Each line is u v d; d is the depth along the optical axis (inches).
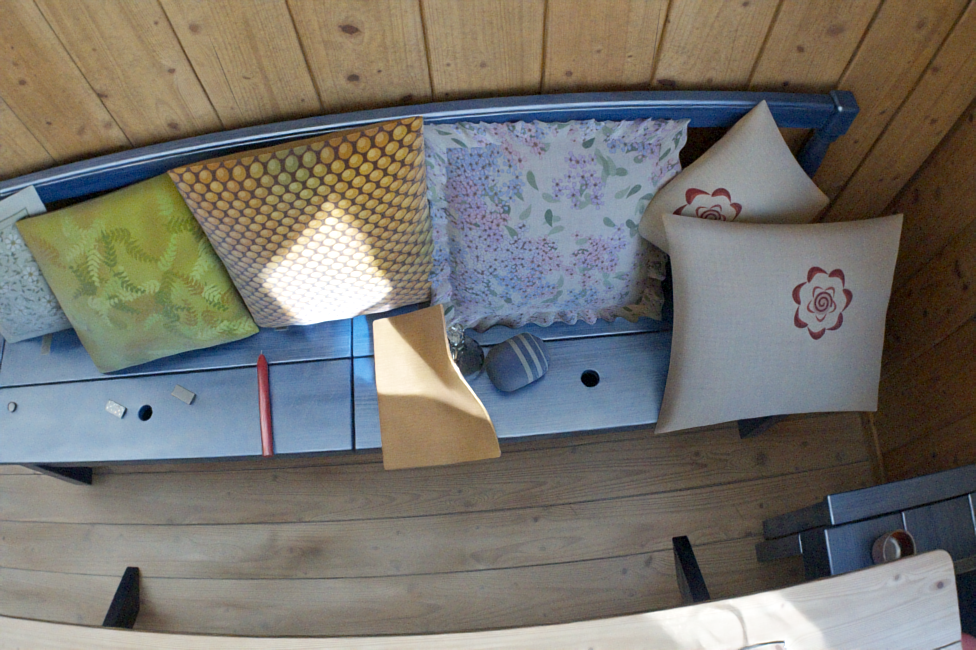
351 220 37.68
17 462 44.74
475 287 44.13
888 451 59.10
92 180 38.23
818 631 29.33
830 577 30.38
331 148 35.62
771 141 38.67
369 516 60.80
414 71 36.98
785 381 41.50
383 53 35.16
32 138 36.11
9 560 58.20
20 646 28.84
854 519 42.65
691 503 60.77
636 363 47.27
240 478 62.11
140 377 47.33
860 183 51.08
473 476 62.13
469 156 39.19
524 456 62.77
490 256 42.04
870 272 39.34
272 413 46.23
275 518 60.69
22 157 37.32
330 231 38.12
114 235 38.51
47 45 29.20
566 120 39.09
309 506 61.14
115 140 38.22
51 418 46.08
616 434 63.39
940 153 46.00
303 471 62.39
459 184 39.92
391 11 32.23
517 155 39.28
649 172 40.69
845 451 62.11
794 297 39.31
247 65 34.37
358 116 37.72
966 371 45.64
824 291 39.39
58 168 37.40
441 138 38.82
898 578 30.06
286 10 31.29
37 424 45.89
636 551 59.27
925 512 42.50
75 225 37.87
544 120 38.95
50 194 38.60
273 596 57.92
